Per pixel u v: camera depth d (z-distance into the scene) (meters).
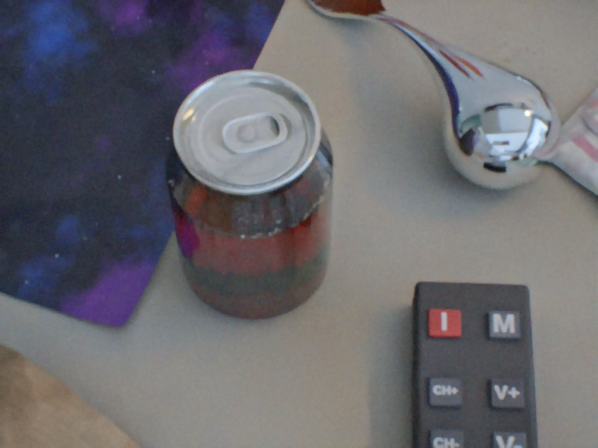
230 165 0.497
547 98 0.576
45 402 0.527
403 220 0.596
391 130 0.621
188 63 0.641
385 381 0.557
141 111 0.627
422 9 0.658
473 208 0.599
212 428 0.547
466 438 0.521
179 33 0.651
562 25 0.652
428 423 0.524
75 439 0.525
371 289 0.579
